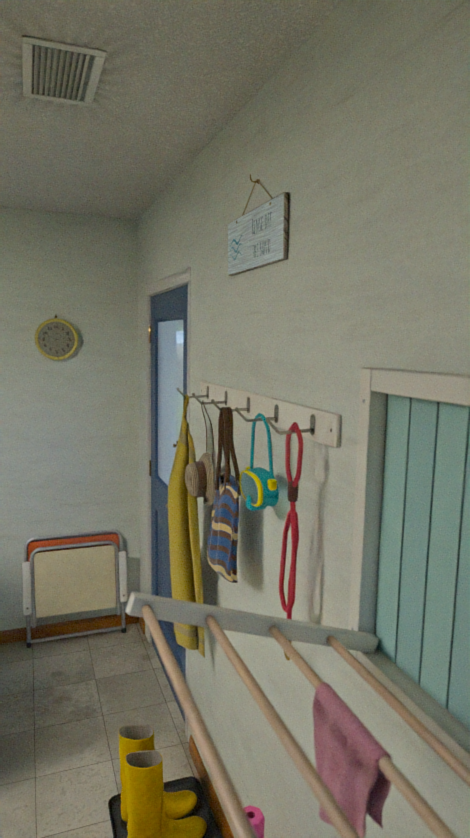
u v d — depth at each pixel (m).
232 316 1.808
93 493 3.380
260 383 1.608
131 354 3.343
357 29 1.094
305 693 1.400
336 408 1.215
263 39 1.289
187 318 2.367
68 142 1.992
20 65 1.434
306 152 1.305
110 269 3.236
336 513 1.229
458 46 0.845
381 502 1.055
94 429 3.330
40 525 3.300
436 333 0.911
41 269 3.112
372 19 1.047
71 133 1.904
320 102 1.237
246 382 1.711
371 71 1.055
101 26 1.248
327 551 1.272
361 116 1.091
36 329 3.146
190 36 1.282
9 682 2.938
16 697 2.817
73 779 2.300
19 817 2.114
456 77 0.851
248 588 1.751
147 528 3.262
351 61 1.117
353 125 1.118
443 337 0.896
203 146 2.009
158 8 1.176
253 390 1.660
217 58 1.380
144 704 2.780
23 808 2.154
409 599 0.983
